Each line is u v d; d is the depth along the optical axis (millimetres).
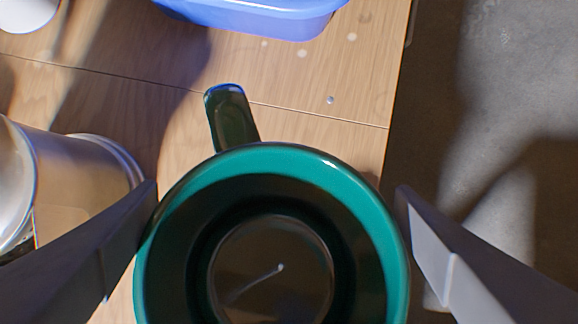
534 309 79
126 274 452
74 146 377
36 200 297
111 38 503
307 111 481
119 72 495
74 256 92
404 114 1405
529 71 1423
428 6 1475
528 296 83
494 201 1346
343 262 205
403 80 1427
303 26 430
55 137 361
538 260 1309
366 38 496
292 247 211
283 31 451
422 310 1290
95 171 384
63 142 364
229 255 208
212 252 207
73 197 343
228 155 131
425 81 1425
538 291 84
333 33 498
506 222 1333
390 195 1357
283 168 149
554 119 1390
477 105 1405
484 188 1354
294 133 476
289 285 205
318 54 493
